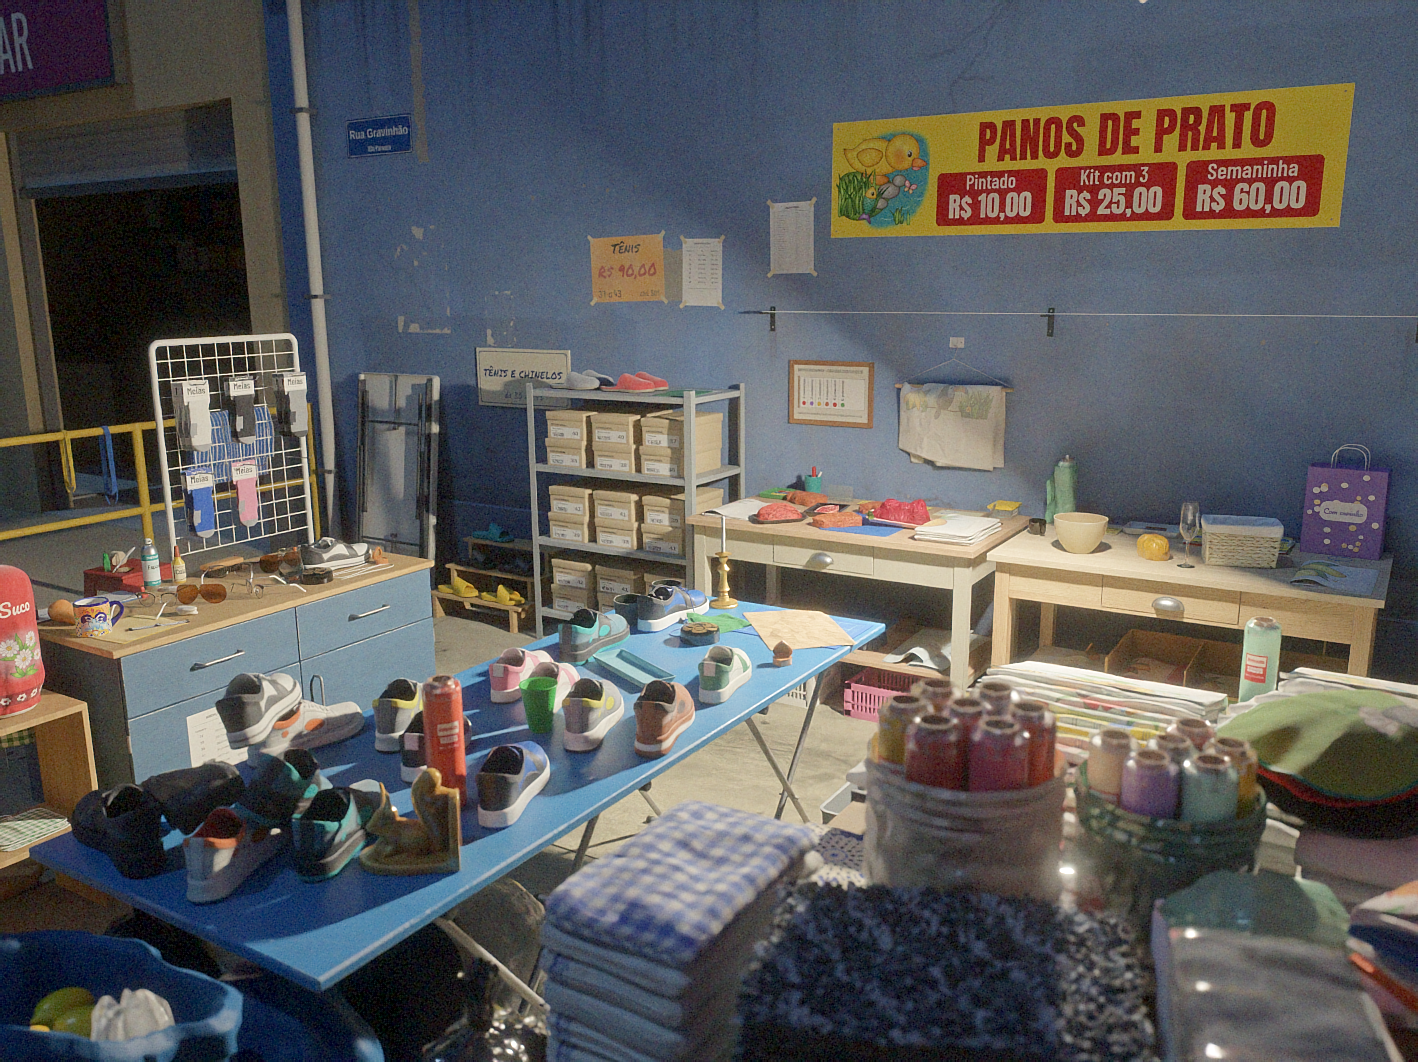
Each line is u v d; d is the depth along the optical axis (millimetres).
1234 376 4153
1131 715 2233
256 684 2264
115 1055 1351
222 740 3446
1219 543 3782
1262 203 4002
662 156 5244
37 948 1670
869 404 4915
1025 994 1115
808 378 5051
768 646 3041
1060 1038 1055
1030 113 4356
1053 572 3924
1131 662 4278
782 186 4956
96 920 3138
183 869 1917
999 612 4049
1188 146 4091
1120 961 1177
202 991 1587
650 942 1283
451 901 1825
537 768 2183
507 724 2530
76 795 3173
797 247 4971
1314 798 1548
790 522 4531
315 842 1857
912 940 1208
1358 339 3927
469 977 1663
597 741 2395
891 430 4898
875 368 4884
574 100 5442
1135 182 4205
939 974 1161
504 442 6076
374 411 6494
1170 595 3731
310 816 1943
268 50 6470
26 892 3296
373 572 3945
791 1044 1092
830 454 5072
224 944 1718
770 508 4525
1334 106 3837
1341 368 3970
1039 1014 1086
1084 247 4345
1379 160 3801
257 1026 1791
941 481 4821
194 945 2053
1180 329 4220
